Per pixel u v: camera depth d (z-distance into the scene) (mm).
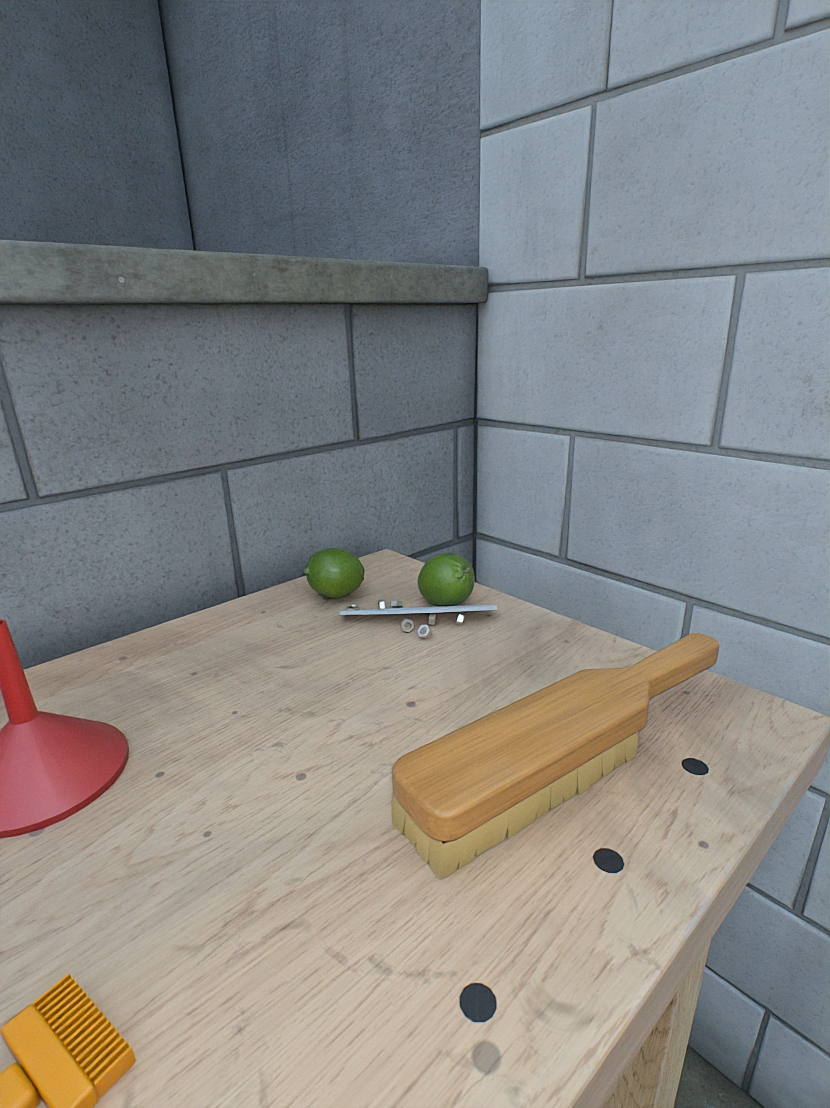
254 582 789
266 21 1134
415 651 607
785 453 671
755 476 700
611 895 344
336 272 726
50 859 379
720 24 611
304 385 765
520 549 1008
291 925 332
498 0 778
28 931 333
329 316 764
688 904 337
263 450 749
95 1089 256
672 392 745
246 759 461
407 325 851
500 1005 290
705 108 640
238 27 1202
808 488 662
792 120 588
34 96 1279
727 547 745
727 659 784
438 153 921
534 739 398
